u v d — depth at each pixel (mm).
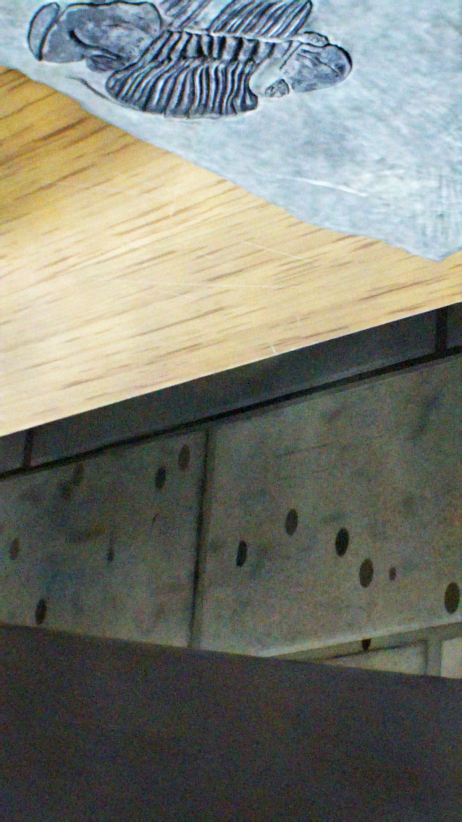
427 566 1161
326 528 1221
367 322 356
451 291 345
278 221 323
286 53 232
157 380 380
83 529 1352
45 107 292
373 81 238
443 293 345
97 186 313
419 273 339
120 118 246
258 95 241
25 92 288
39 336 364
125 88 239
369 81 238
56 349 369
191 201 317
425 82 238
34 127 297
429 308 351
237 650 1219
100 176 310
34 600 1350
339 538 1211
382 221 270
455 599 1138
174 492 1315
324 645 1183
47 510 1384
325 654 1181
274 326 358
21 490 1411
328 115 245
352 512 1214
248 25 226
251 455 1288
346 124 247
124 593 1300
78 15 225
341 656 1170
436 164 255
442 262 335
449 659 1122
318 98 242
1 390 386
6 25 227
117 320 357
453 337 1232
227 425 1314
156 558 1297
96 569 1327
